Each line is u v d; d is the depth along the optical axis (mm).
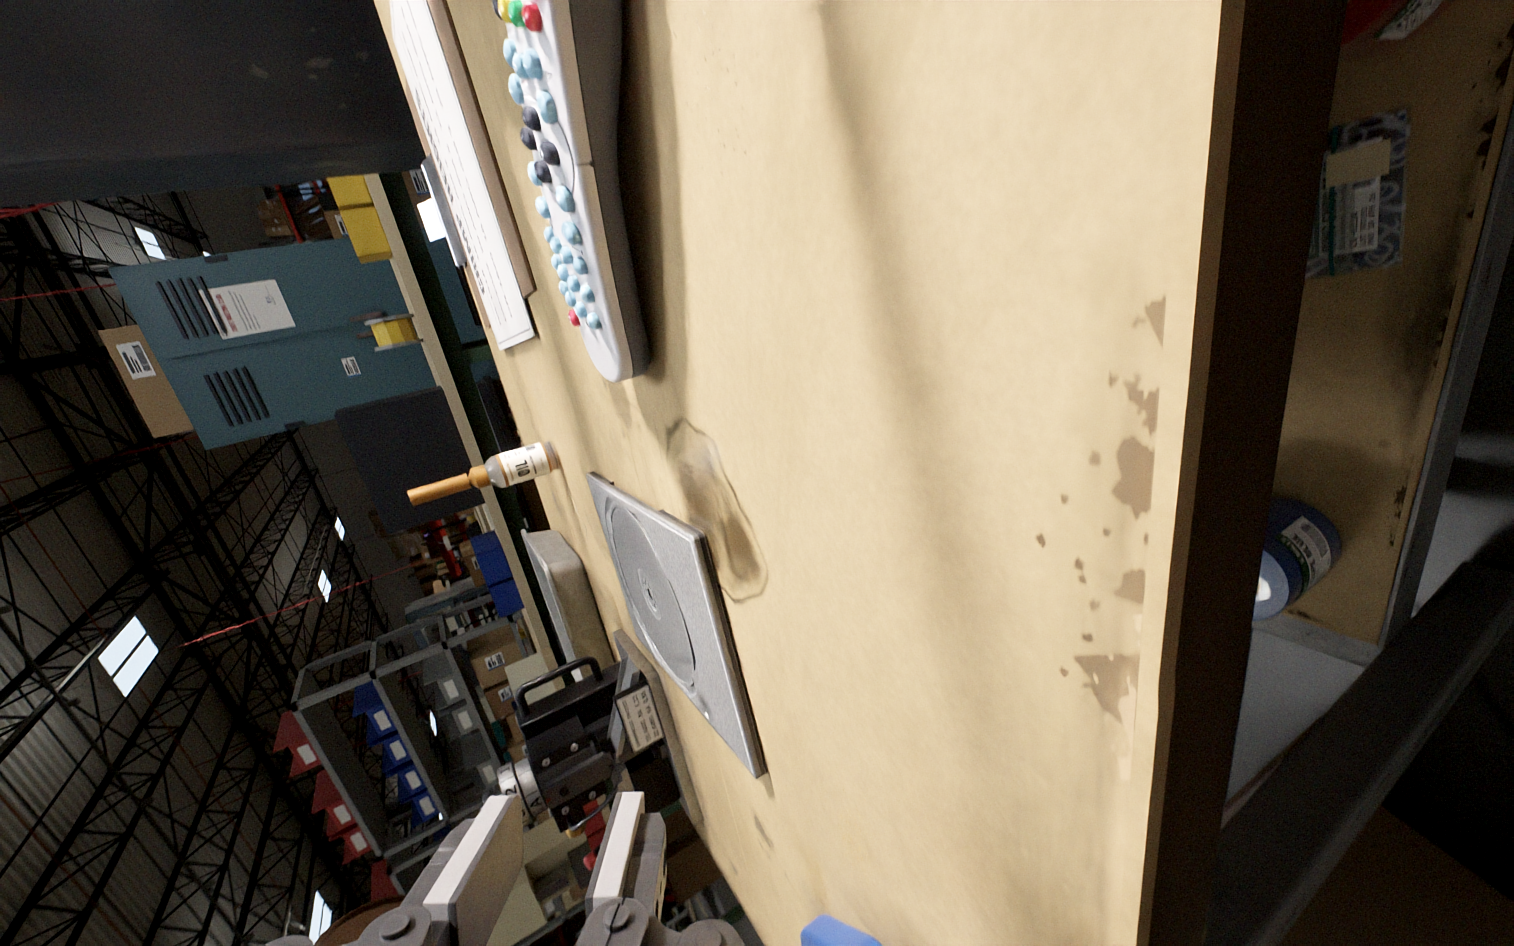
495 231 423
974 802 152
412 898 127
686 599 297
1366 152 418
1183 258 74
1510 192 393
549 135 185
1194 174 70
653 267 214
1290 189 79
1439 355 428
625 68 182
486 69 317
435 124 491
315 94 762
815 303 140
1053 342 92
